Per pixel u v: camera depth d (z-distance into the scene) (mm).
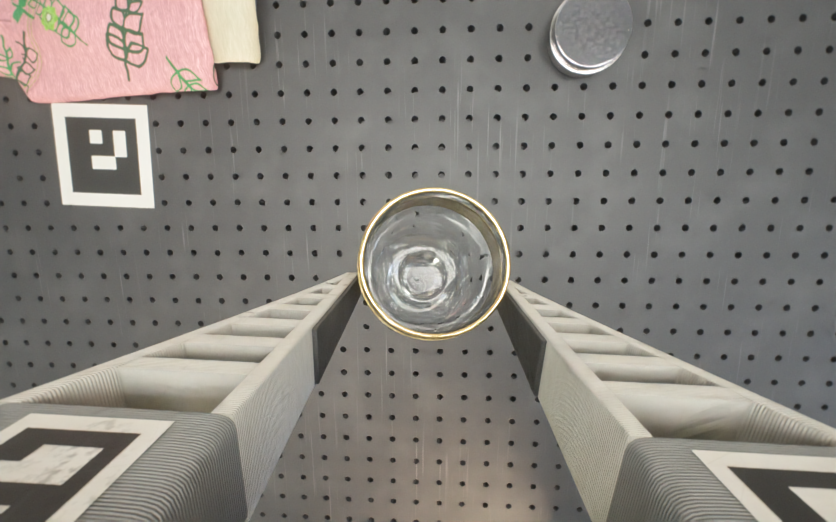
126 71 301
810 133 294
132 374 53
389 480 367
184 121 322
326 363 81
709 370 329
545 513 362
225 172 327
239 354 63
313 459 369
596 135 304
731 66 289
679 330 325
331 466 369
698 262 315
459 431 354
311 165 322
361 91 317
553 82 299
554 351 67
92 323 359
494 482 360
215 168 327
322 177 323
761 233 308
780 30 283
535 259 323
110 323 360
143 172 332
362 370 350
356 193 323
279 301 86
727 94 293
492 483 361
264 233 334
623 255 318
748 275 314
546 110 303
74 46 296
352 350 347
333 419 360
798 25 282
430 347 342
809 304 315
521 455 354
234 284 344
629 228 319
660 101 297
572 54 275
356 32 304
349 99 311
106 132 328
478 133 309
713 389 54
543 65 297
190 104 320
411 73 305
